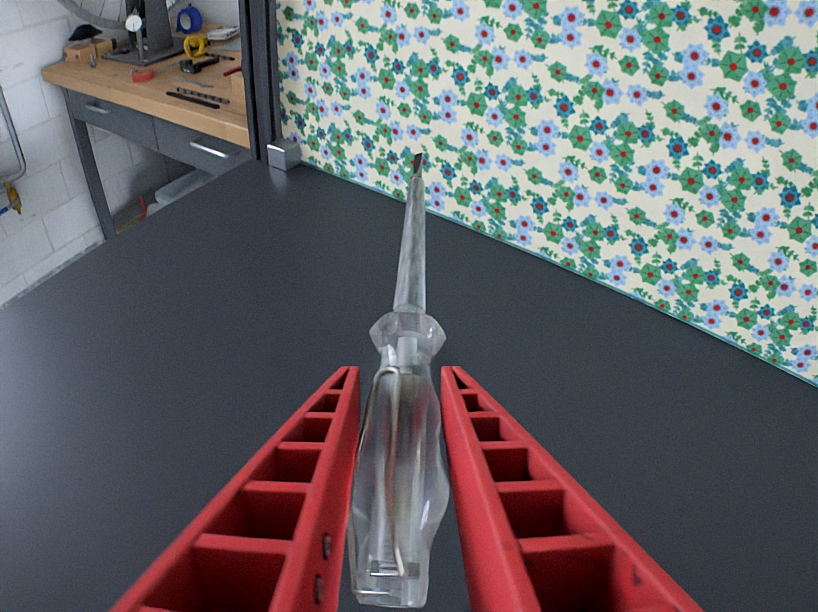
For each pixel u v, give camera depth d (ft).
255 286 1.899
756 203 1.499
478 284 1.992
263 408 1.500
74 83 3.841
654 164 1.649
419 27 1.841
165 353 1.624
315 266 2.008
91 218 5.783
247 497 0.201
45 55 4.296
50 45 4.291
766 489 1.349
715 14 1.252
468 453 0.241
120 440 1.362
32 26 4.021
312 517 0.180
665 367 1.724
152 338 1.668
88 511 1.182
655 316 1.925
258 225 2.193
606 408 1.579
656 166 1.649
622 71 1.530
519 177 1.992
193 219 2.204
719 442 1.486
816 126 1.247
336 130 2.380
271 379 1.584
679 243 1.754
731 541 1.225
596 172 1.795
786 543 1.207
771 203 1.465
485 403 0.312
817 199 1.357
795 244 1.480
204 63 3.847
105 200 5.302
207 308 1.795
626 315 1.917
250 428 1.444
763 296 1.652
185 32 4.792
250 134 2.540
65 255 5.638
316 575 0.168
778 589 1.106
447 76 1.906
